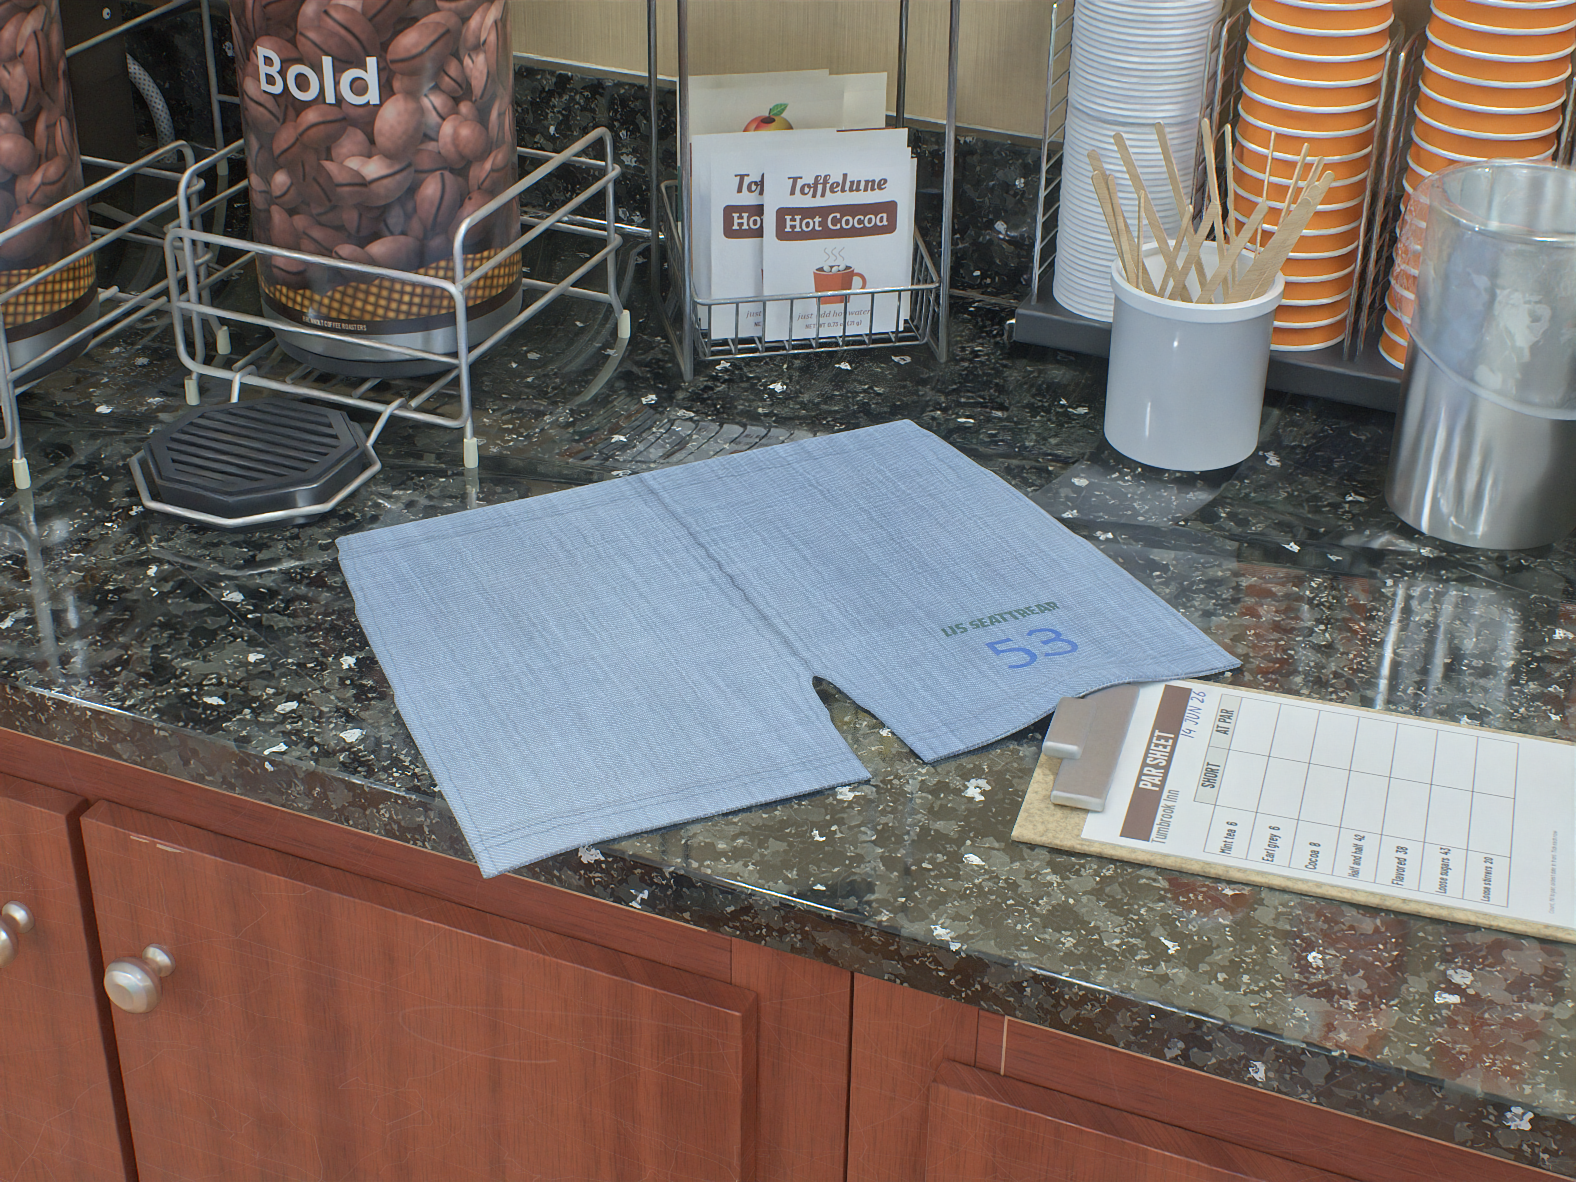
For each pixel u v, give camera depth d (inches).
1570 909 40.56
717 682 46.30
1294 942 39.98
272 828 46.68
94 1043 50.91
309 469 51.33
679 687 46.13
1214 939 40.02
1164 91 54.88
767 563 50.16
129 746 45.61
